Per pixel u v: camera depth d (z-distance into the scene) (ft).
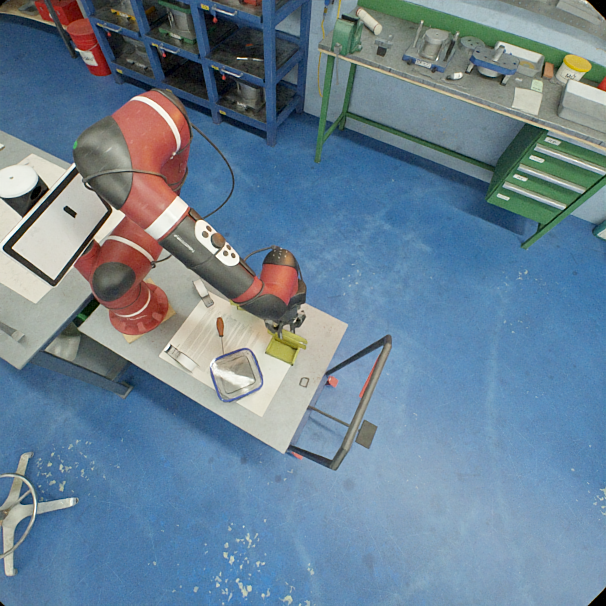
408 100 8.086
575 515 5.314
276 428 3.265
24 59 10.327
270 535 4.988
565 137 5.531
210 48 7.936
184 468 5.339
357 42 6.083
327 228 7.776
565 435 5.887
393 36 6.399
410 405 5.990
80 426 5.543
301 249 7.458
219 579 4.718
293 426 3.282
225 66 7.544
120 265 2.610
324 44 6.167
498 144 7.899
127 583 4.643
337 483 5.354
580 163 5.732
